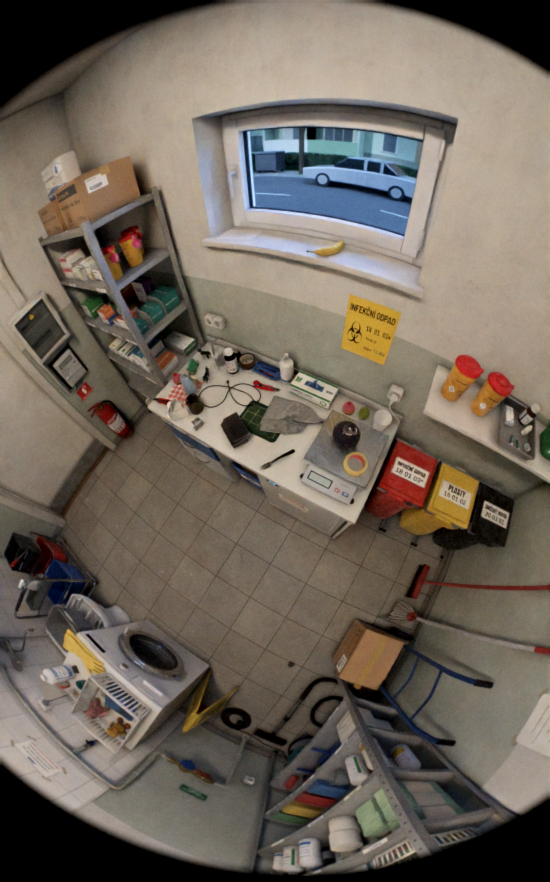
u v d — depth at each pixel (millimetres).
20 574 1272
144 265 997
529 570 878
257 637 1595
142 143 562
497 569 1143
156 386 2063
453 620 1244
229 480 2178
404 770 352
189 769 551
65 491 1947
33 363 1213
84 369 1610
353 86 266
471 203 448
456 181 417
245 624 1642
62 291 1180
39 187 557
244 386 1501
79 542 1854
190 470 2216
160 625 1591
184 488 2139
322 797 423
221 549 1912
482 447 1195
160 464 2239
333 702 1323
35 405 1431
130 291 1424
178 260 1181
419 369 1064
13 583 1099
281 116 483
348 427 1202
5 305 831
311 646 1564
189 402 1339
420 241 727
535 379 748
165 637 1492
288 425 1350
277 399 1452
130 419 2368
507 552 1136
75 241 1052
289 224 914
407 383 1166
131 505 2052
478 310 710
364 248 889
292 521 2021
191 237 1013
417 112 317
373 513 1782
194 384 1456
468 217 488
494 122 194
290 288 1056
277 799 518
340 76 241
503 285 588
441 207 509
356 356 1202
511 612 827
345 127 470
